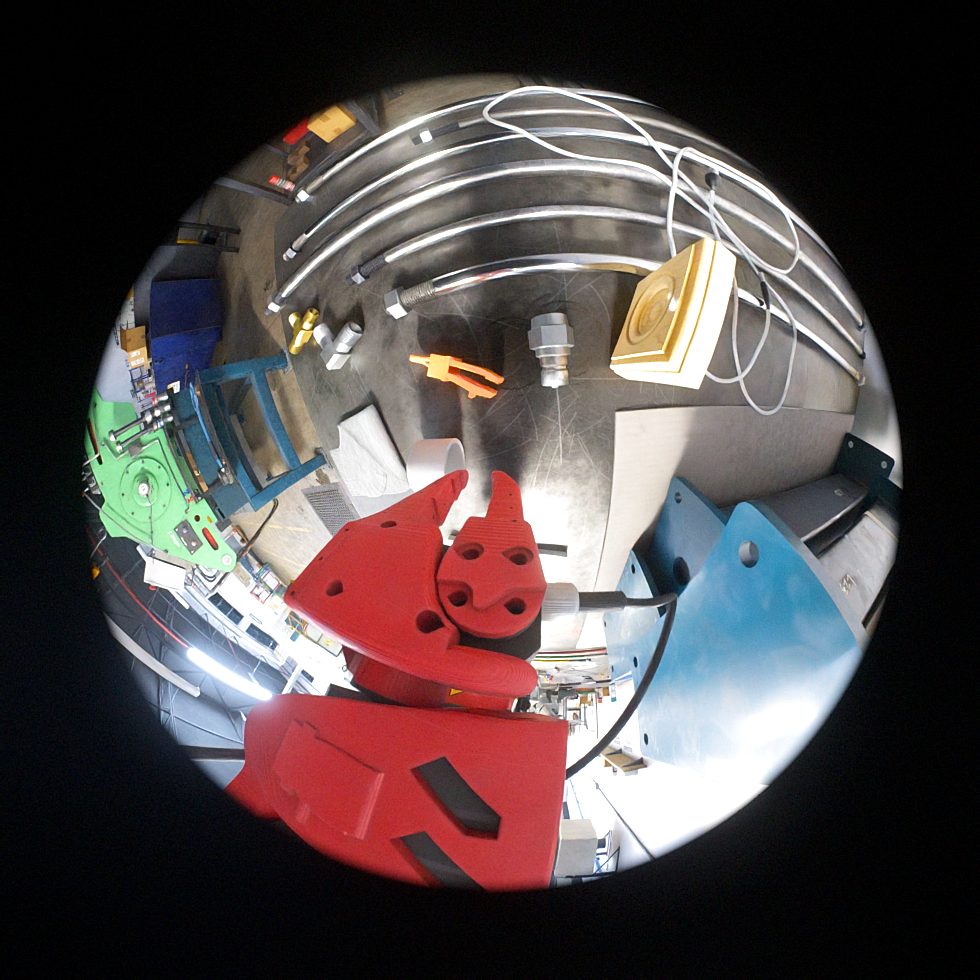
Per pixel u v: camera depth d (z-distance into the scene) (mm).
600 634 410
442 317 137
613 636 270
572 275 104
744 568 50
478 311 132
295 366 170
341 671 2782
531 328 122
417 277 118
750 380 96
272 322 790
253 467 913
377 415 186
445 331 144
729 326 81
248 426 1412
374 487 244
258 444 1527
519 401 168
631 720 900
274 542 3184
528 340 140
